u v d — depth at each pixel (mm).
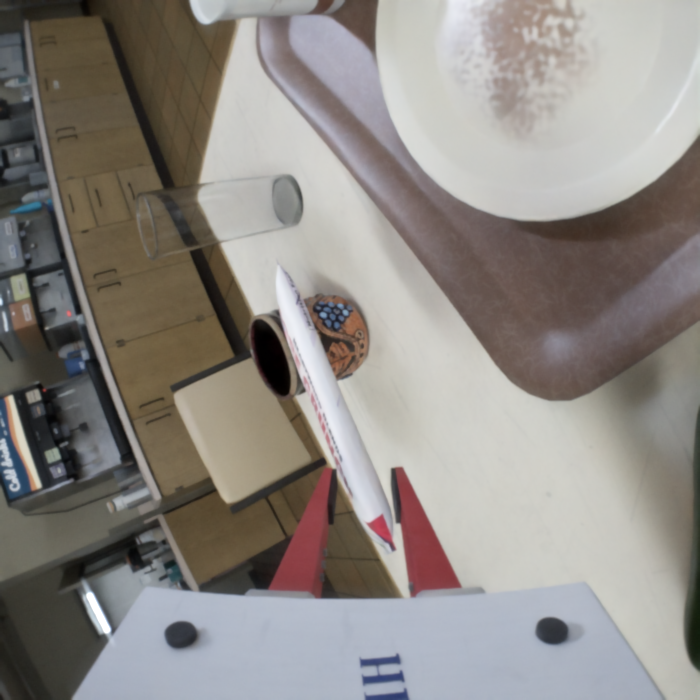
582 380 241
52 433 2153
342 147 344
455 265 301
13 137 3009
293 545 127
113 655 63
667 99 157
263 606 79
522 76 220
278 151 461
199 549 2801
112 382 2283
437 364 371
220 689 58
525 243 265
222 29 1876
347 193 393
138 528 3664
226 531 2928
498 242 281
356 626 74
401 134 287
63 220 2491
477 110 253
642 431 238
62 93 2864
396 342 406
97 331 2391
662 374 219
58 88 2865
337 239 428
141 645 66
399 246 362
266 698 57
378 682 61
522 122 231
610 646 62
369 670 63
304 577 111
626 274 218
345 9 309
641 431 238
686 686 236
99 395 2261
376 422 475
